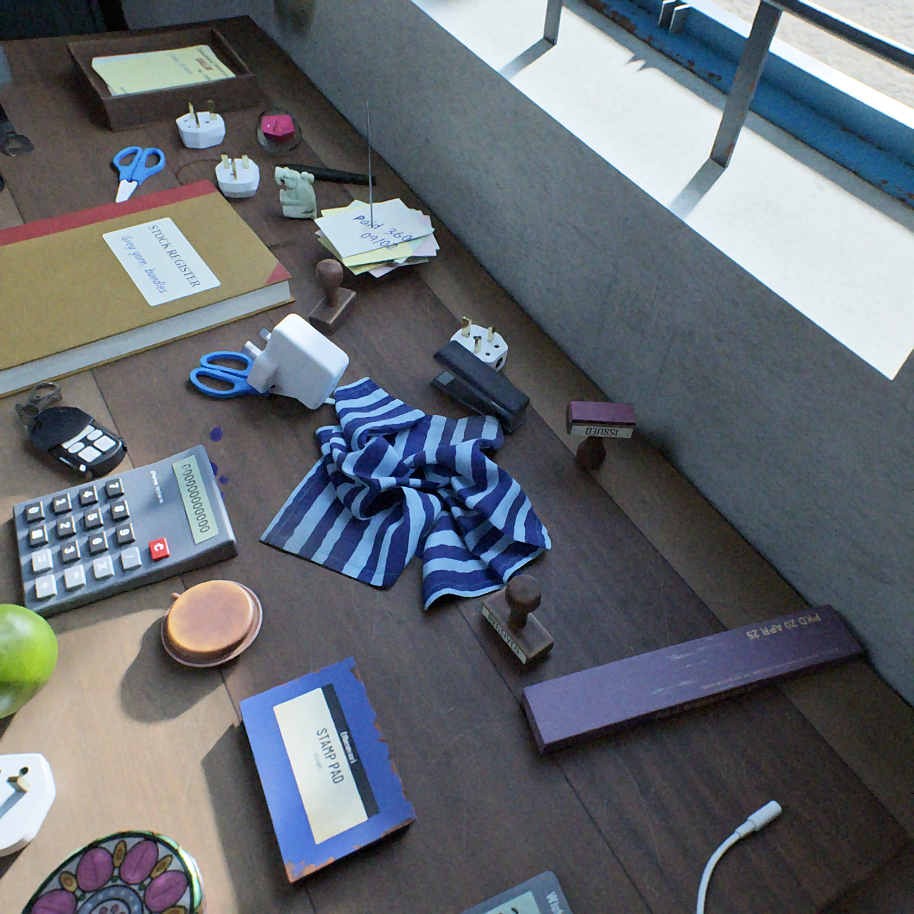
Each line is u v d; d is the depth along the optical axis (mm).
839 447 560
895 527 544
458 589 599
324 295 831
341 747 512
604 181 676
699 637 595
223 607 567
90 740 523
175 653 552
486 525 631
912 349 487
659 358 693
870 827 517
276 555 620
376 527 634
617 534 652
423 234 840
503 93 760
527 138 751
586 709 534
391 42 917
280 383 711
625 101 731
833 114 706
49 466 665
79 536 607
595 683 547
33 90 1055
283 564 615
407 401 738
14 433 685
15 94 1045
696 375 660
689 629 599
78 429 667
